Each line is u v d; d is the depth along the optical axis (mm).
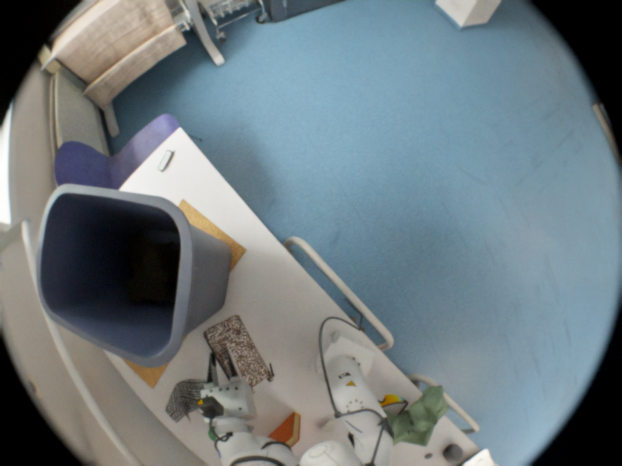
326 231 1647
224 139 1709
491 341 1565
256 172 1685
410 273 1620
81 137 1148
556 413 1455
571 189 1682
